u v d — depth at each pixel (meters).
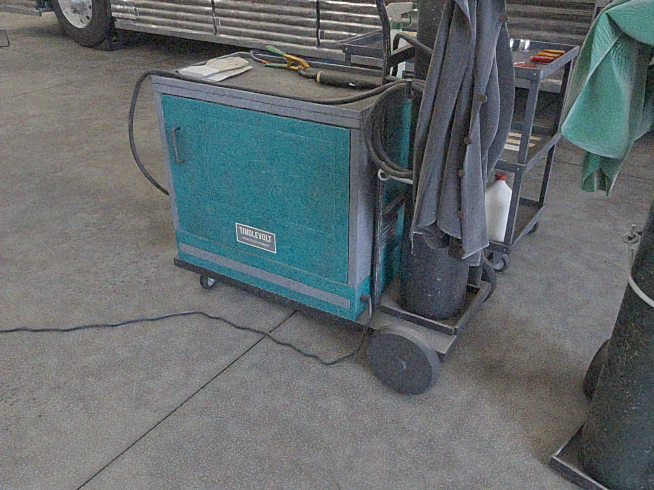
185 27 5.673
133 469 1.639
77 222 2.946
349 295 1.922
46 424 1.783
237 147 1.898
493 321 2.234
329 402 1.864
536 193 3.256
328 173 1.752
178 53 6.494
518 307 2.314
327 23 4.772
